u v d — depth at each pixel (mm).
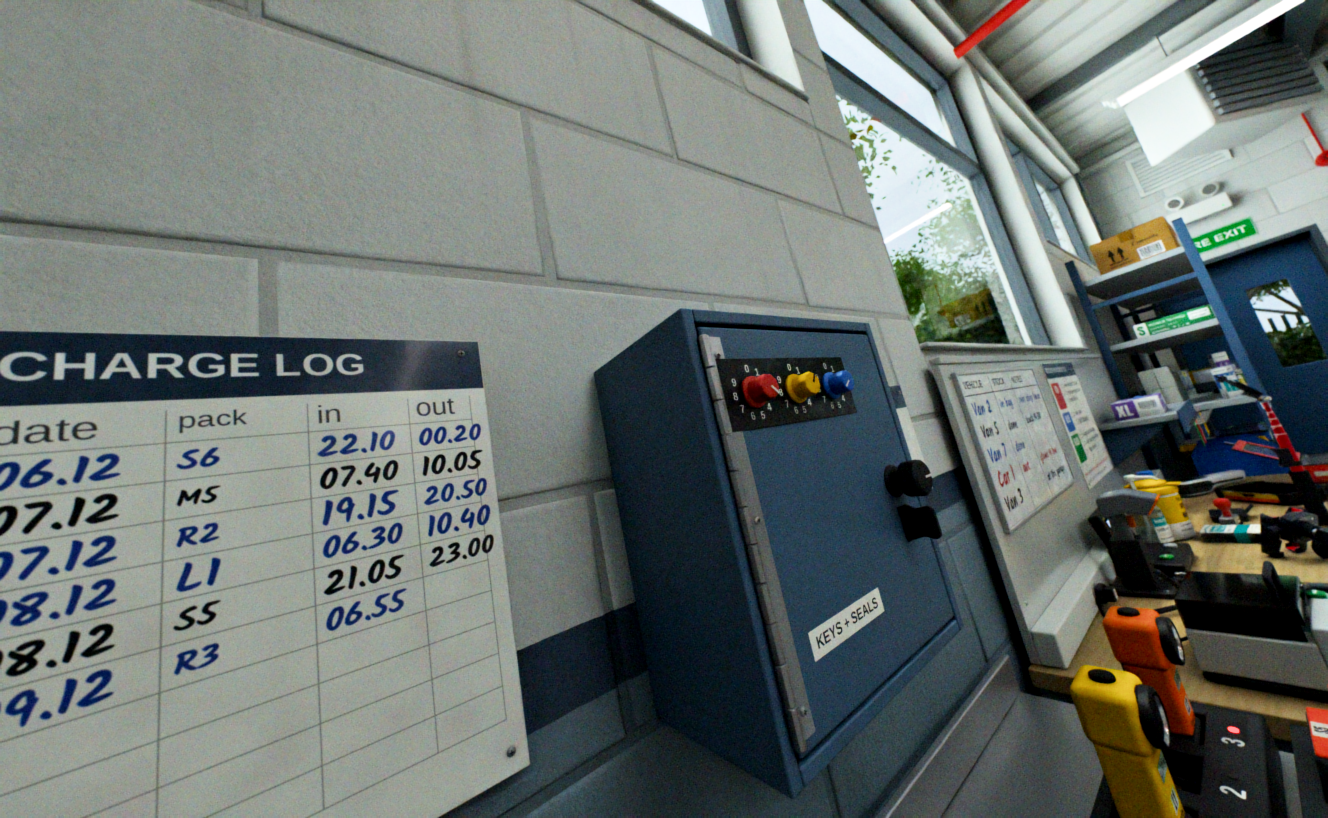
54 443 235
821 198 880
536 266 457
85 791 212
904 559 412
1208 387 2402
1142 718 417
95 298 269
